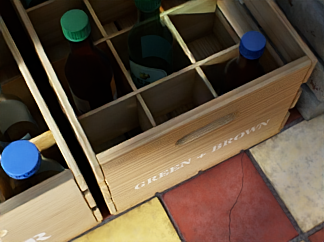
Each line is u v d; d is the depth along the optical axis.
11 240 0.587
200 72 0.692
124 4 0.831
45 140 0.661
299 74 0.598
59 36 0.819
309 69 0.602
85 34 0.575
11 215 0.524
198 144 0.635
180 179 0.730
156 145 0.566
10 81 0.687
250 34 0.607
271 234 0.712
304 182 0.744
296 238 0.712
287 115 0.721
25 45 0.850
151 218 0.723
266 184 0.747
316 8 0.619
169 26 0.727
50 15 0.766
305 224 0.718
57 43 0.832
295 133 0.778
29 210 0.538
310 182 0.744
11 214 0.522
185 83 0.723
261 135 0.741
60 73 0.730
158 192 0.742
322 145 0.769
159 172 0.654
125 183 0.625
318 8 0.618
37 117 0.780
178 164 0.664
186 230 0.715
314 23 0.633
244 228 0.715
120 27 0.853
